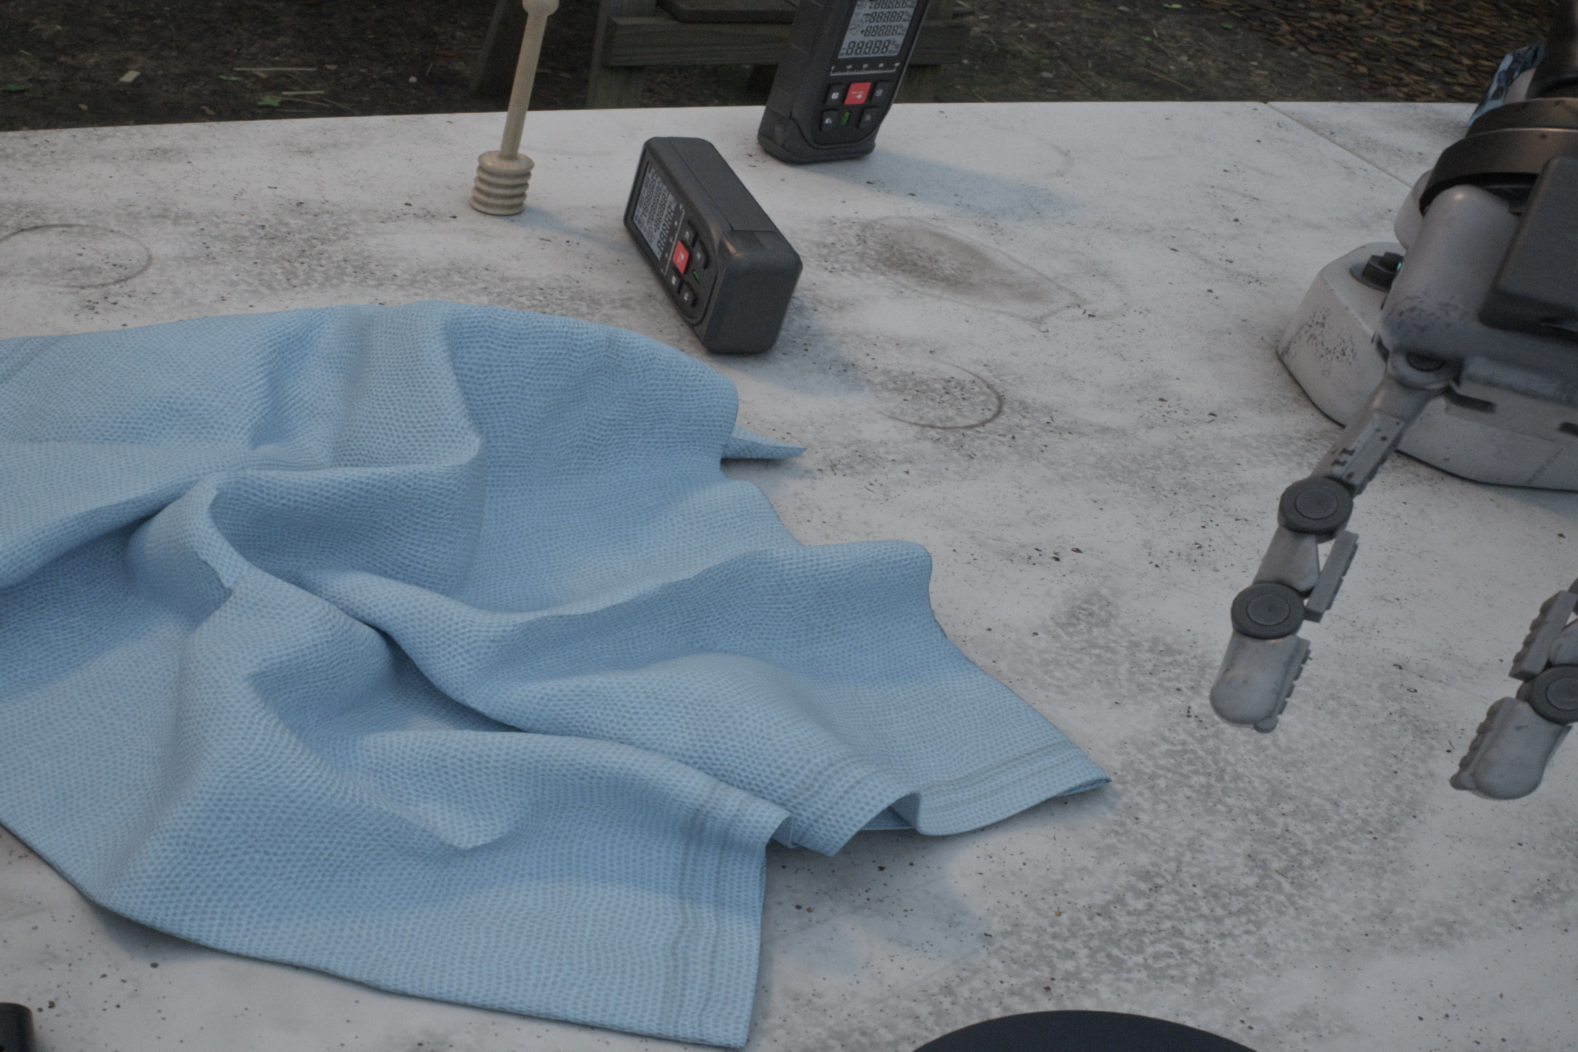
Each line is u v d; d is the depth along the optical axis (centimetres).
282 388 54.6
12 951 38.6
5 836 41.3
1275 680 34.1
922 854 46.7
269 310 63.1
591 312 67.1
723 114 85.6
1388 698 56.2
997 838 47.7
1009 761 49.6
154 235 66.1
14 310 60.1
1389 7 393.5
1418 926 47.7
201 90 237.0
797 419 63.5
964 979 43.3
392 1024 39.1
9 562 44.8
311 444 54.2
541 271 69.1
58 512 45.9
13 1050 35.2
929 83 245.6
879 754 48.6
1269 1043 43.2
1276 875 48.4
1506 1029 44.9
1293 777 52.0
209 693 41.4
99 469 48.0
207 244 66.2
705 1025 40.3
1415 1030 44.4
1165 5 353.6
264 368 53.8
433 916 41.5
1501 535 66.1
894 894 45.3
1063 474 63.7
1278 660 34.2
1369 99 328.8
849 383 66.3
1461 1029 44.7
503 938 41.3
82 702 44.8
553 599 51.9
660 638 49.6
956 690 52.1
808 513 58.7
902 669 52.5
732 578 49.8
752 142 83.3
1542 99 34.1
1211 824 49.7
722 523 56.2
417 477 48.1
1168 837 48.9
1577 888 50.1
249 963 39.7
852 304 71.5
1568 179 31.7
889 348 69.0
